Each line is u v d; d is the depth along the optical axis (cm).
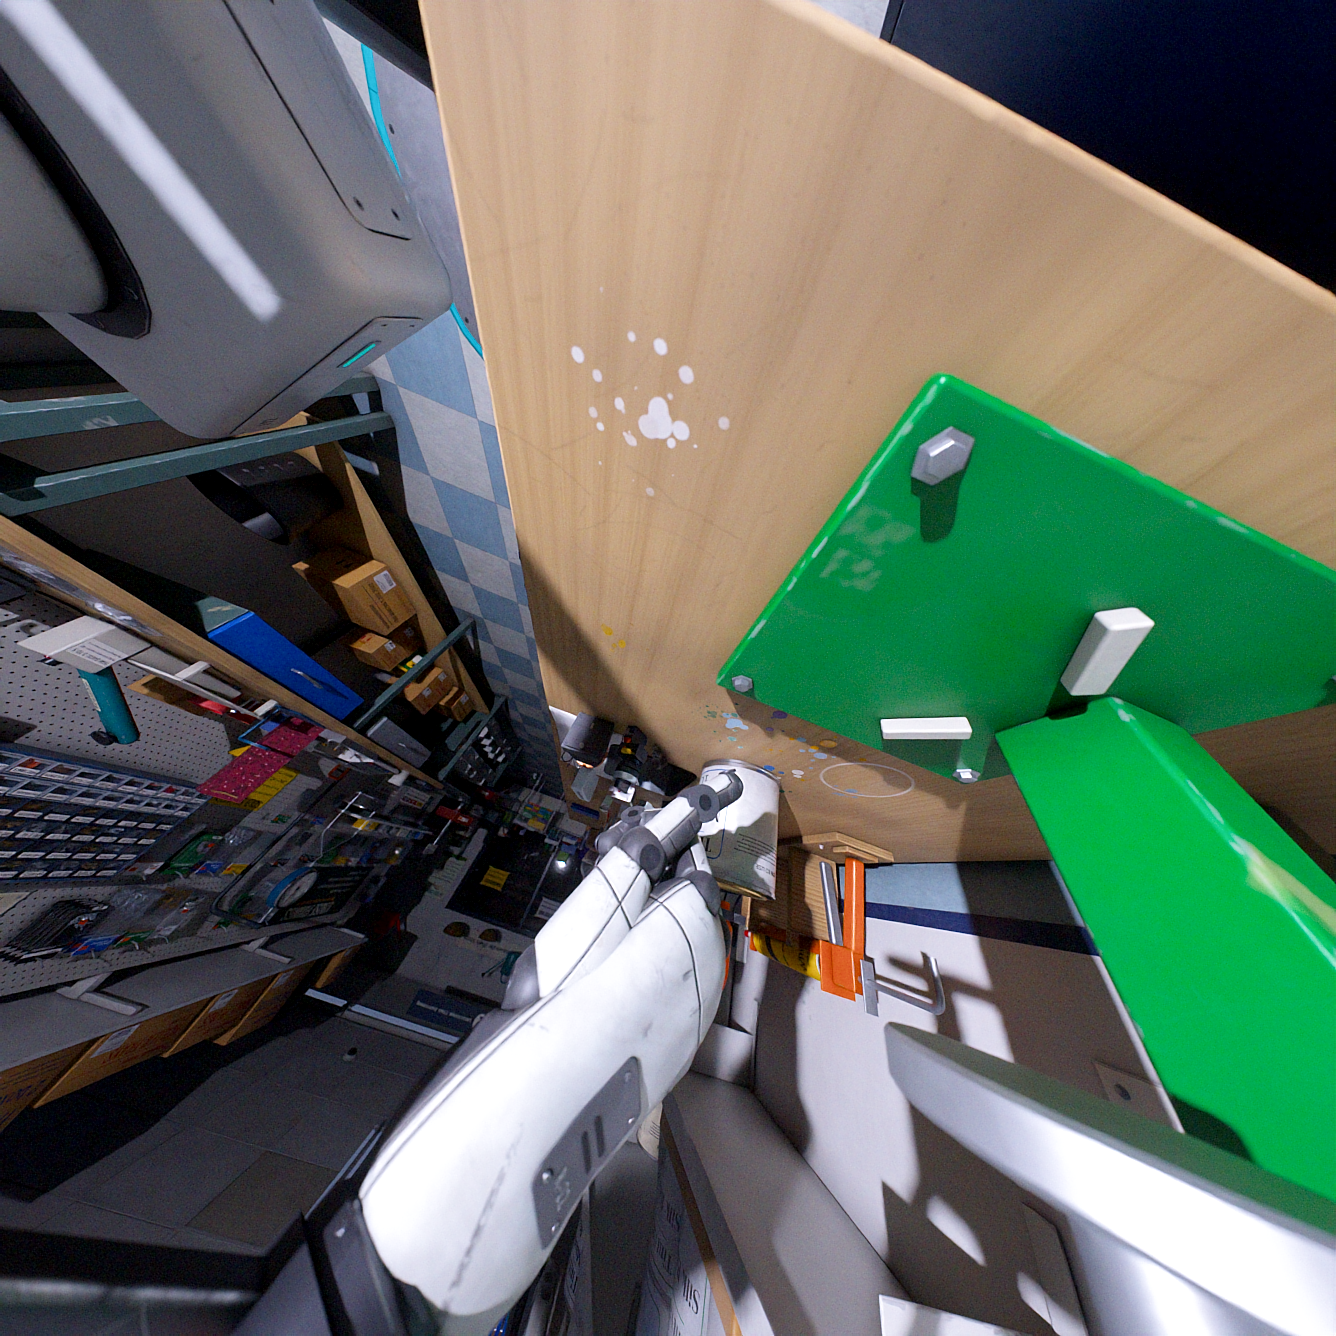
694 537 16.6
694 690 28.2
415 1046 346.0
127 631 89.4
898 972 47.1
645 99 7.6
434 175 47.0
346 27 30.1
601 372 12.2
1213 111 19.1
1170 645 12.8
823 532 13.6
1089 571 11.6
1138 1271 5.6
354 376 92.7
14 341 71.3
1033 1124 5.6
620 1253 59.5
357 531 126.1
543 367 12.6
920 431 10.0
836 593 15.3
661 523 16.5
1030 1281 27.0
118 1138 185.4
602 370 12.1
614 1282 54.8
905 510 11.8
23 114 11.8
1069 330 8.5
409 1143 8.6
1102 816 13.9
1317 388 8.0
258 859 168.1
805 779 36.4
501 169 9.0
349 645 161.8
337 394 90.1
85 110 11.3
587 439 14.2
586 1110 10.0
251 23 10.5
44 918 107.8
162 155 11.7
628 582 20.4
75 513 86.5
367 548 133.2
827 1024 54.5
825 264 8.8
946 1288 31.1
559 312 11.1
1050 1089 7.6
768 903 62.9
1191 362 8.3
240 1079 244.1
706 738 35.2
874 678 19.0
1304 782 17.6
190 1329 6.0
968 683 17.3
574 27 7.1
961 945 41.1
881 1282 33.4
